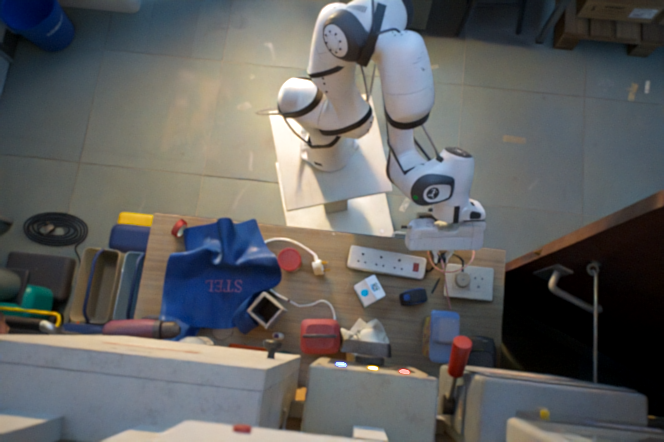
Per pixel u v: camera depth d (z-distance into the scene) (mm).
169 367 594
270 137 2523
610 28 2484
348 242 1560
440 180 1296
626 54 2610
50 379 591
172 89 2574
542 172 2488
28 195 2466
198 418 583
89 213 2449
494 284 1535
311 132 1522
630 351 1817
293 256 1479
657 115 2546
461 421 782
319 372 747
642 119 2541
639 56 2600
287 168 1777
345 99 1367
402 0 1167
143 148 2513
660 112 2549
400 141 1347
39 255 2337
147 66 2598
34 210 2452
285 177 1770
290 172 1774
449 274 1503
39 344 599
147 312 1519
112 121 2540
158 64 2600
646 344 1635
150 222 2338
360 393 741
